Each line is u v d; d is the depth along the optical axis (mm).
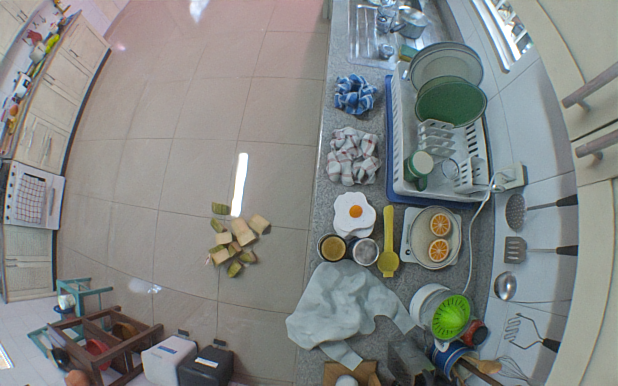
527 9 157
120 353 885
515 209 484
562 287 288
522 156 497
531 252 429
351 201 654
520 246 437
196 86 1770
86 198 1609
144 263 1522
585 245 118
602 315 65
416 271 658
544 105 381
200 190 1617
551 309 302
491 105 636
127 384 849
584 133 122
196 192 1615
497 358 395
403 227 666
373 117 740
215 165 1647
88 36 1397
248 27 1886
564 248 285
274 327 1459
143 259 1527
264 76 1773
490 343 488
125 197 1610
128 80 1820
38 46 790
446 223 623
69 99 1469
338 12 832
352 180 677
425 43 812
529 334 346
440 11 860
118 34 1995
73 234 1547
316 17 1903
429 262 634
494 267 581
